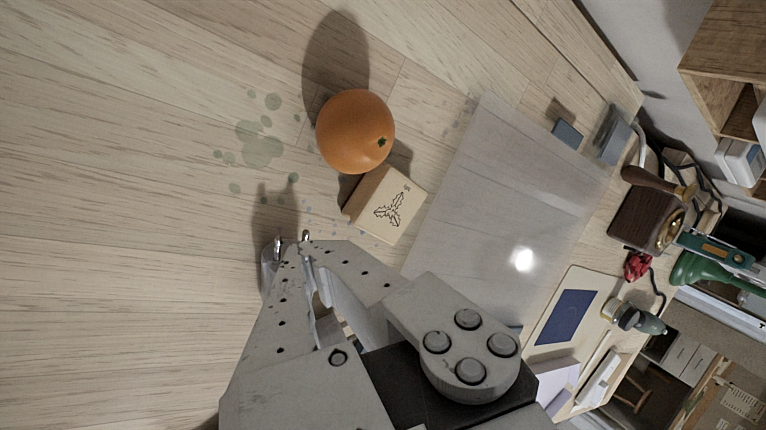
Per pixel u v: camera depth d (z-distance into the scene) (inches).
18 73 6.84
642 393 172.19
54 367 9.12
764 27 8.40
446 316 3.83
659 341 171.26
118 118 7.92
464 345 3.54
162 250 9.45
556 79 15.49
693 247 32.55
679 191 20.08
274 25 8.87
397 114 11.79
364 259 5.35
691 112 21.58
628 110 19.82
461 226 14.95
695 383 141.41
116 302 9.33
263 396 3.44
